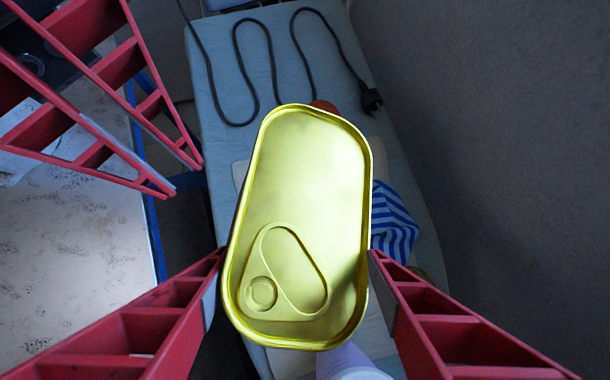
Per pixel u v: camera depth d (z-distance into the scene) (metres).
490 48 0.424
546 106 0.358
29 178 0.424
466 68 0.481
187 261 0.918
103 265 0.383
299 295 0.093
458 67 0.499
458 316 0.067
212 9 0.537
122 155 0.079
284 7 0.533
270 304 0.089
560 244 0.380
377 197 0.395
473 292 0.599
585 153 0.325
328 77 0.481
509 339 0.060
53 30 0.072
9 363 0.346
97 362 0.052
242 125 0.447
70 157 0.435
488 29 0.420
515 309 0.488
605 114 0.298
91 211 0.408
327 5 0.534
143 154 0.472
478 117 0.478
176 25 0.996
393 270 0.095
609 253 0.323
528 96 0.380
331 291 0.096
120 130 0.450
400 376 0.340
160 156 1.387
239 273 0.089
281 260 0.095
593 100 0.306
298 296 0.093
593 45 0.295
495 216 0.488
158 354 0.054
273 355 0.345
